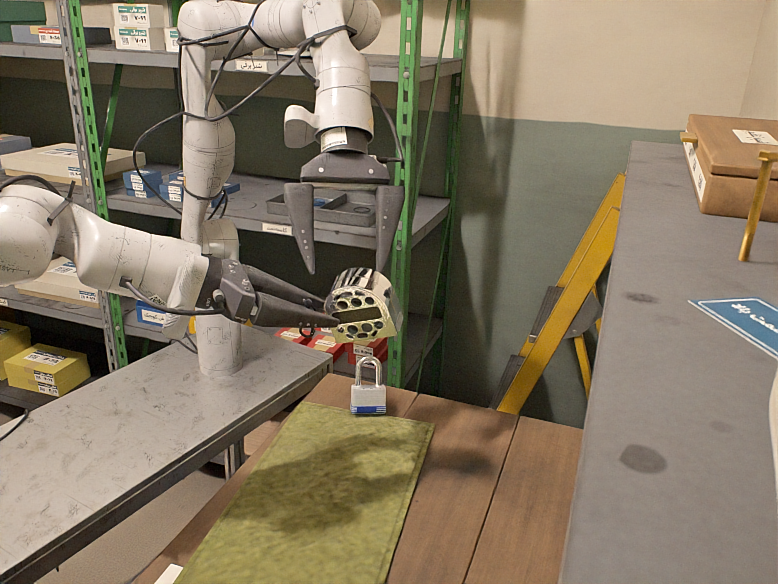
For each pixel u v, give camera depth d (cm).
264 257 231.1
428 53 186.6
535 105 181.3
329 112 79.9
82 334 278.0
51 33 180.5
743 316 31.2
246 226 173.3
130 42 171.6
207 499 210.2
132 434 119.1
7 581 90.4
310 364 145.2
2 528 96.7
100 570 182.3
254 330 159.9
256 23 94.8
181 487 215.1
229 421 123.9
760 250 40.9
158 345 264.4
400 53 142.9
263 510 80.2
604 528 17.8
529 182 189.3
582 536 17.5
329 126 79.6
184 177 120.3
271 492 83.3
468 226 200.4
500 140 188.0
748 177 46.7
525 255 197.3
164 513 203.8
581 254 185.2
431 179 199.4
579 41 171.9
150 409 126.8
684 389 24.9
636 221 46.2
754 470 20.4
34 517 99.0
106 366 256.6
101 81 229.6
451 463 90.6
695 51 163.5
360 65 81.9
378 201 81.0
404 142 198.3
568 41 172.8
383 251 80.3
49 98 240.3
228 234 129.4
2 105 249.4
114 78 187.4
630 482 19.7
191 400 130.2
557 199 188.1
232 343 137.6
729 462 20.7
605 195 183.1
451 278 208.5
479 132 189.3
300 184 79.4
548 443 95.7
